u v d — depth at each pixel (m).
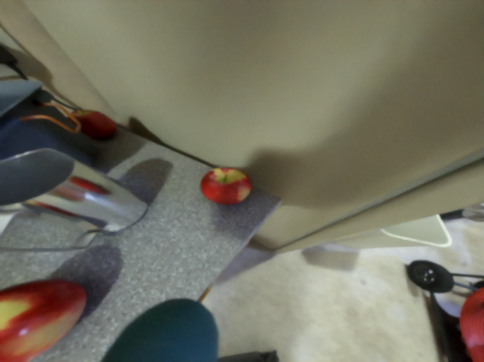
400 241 0.670
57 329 0.119
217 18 0.138
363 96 0.130
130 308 0.154
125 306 0.155
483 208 0.185
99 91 0.383
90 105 0.426
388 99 0.124
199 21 0.147
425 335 0.757
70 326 0.130
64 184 0.129
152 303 0.158
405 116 0.127
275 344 0.718
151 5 0.157
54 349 0.134
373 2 0.092
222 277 0.894
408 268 0.943
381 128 0.142
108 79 0.316
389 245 0.766
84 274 0.173
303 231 0.448
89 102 0.421
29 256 0.183
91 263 0.180
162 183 0.268
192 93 0.228
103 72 0.304
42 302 0.118
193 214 0.229
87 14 0.208
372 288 0.883
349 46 0.111
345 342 0.731
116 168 0.289
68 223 0.156
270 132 0.212
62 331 0.123
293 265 0.951
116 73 0.284
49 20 0.259
